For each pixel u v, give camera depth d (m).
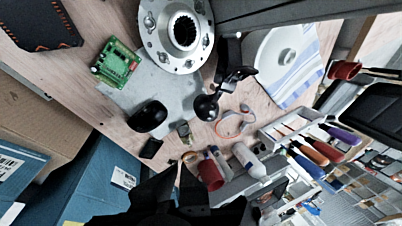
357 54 0.329
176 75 0.252
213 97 0.253
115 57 0.191
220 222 0.104
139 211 0.106
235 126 0.417
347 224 6.071
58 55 0.180
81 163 0.269
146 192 0.113
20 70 0.176
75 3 0.158
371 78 1.035
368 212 6.095
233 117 0.387
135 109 0.266
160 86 0.255
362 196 3.456
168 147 0.370
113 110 0.253
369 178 3.071
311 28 0.268
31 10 0.140
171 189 0.155
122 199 0.298
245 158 0.422
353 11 0.066
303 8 0.084
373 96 1.093
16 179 0.160
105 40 0.187
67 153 0.222
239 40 0.230
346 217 6.238
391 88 0.998
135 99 0.254
